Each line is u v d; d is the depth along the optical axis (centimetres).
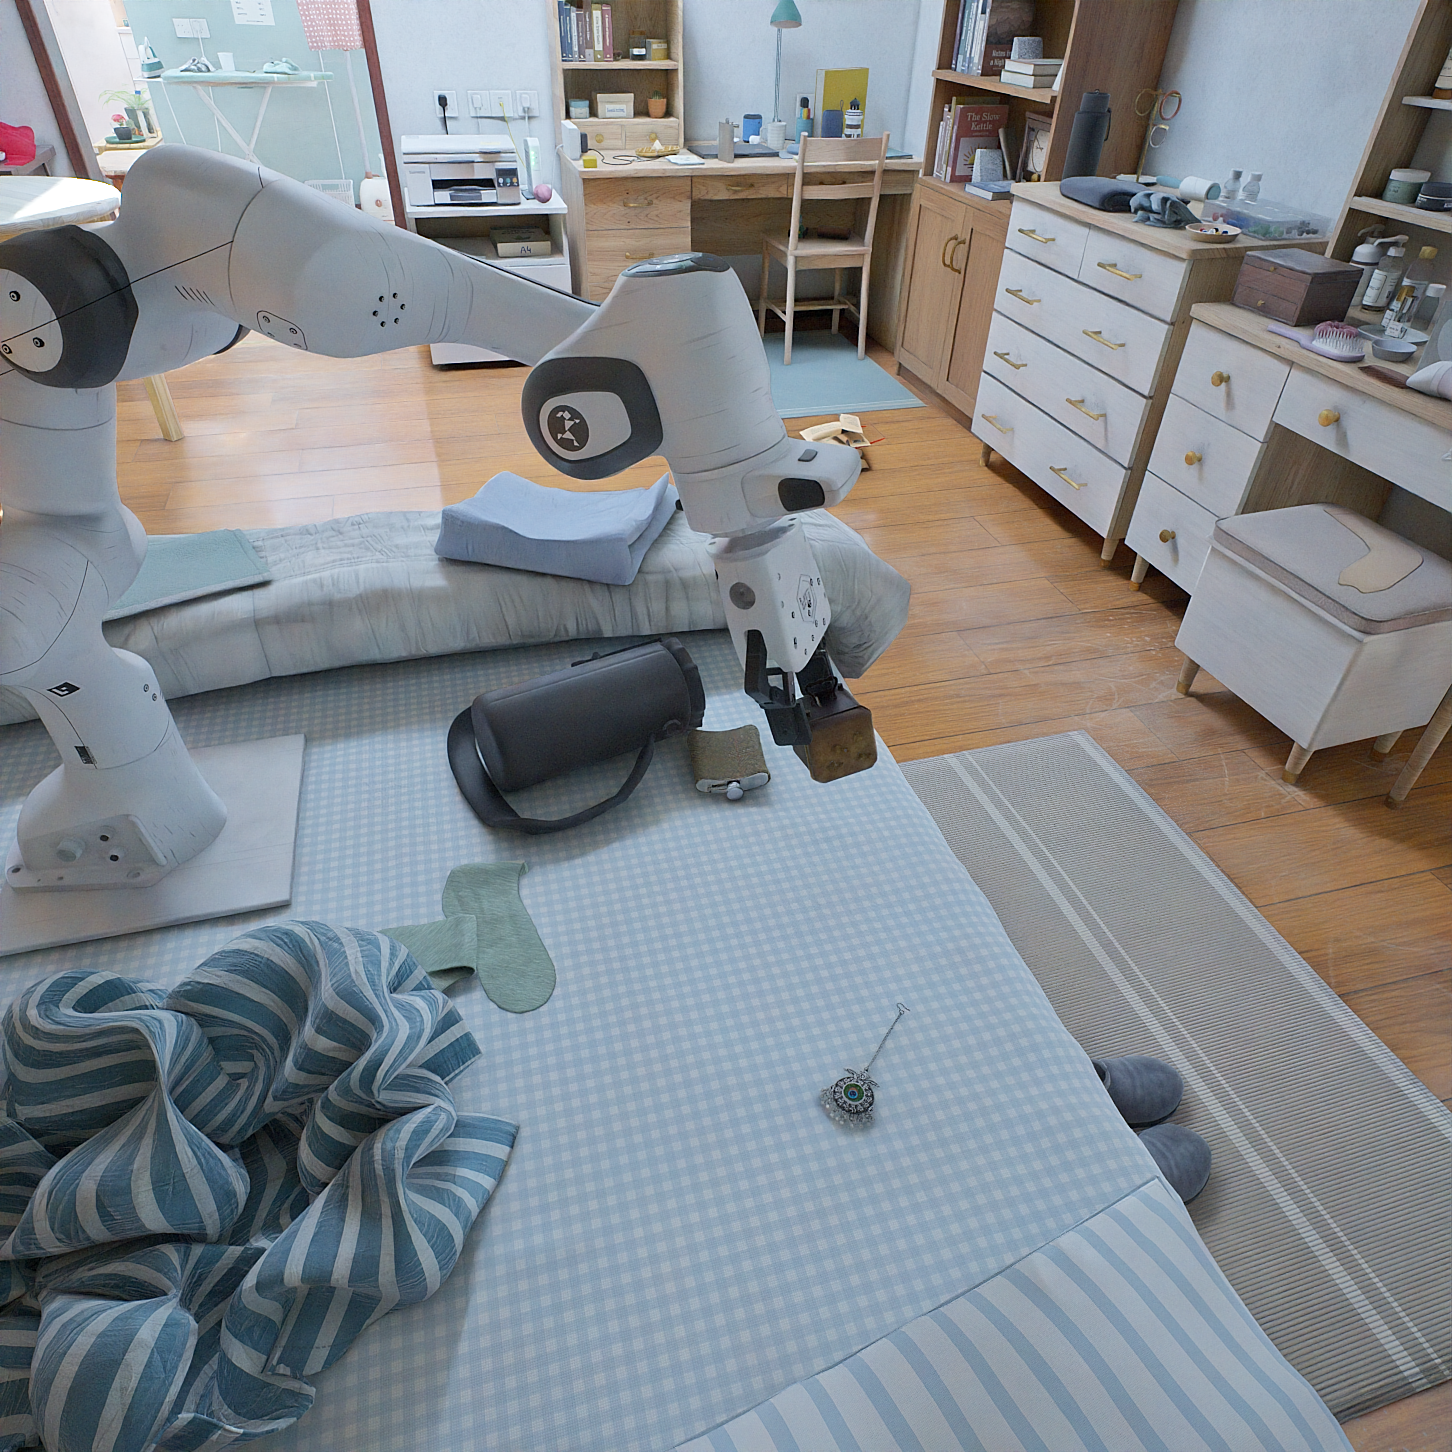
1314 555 196.4
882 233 429.9
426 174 366.9
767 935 106.7
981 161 348.7
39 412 80.3
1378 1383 120.7
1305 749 203.6
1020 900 181.0
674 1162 86.4
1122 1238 73.7
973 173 353.6
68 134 365.7
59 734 100.3
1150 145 297.8
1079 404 276.4
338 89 593.2
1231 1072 153.7
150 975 101.1
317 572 139.9
